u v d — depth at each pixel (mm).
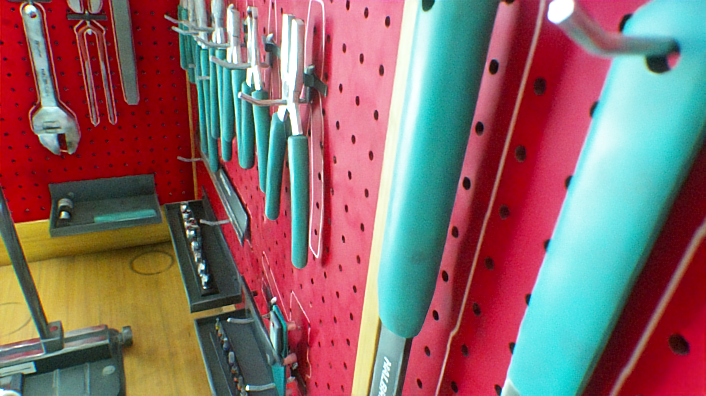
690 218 133
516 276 197
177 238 869
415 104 182
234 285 772
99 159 944
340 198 350
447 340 249
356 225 331
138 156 973
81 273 968
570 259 148
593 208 138
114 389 732
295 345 510
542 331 163
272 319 463
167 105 949
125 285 951
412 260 210
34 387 721
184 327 872
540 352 165
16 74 822
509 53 184
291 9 387
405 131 190
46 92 836
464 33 164
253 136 497
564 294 152
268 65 449
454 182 196
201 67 654
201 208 963
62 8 804
